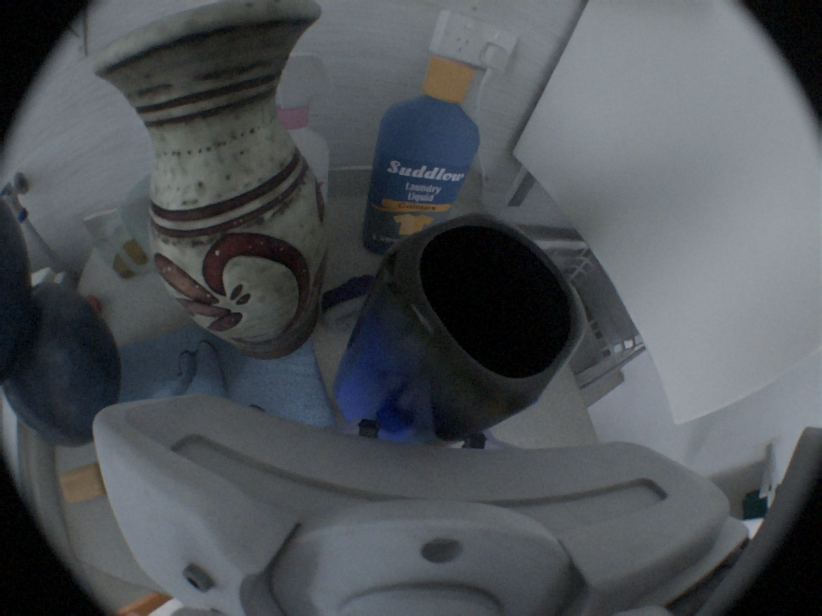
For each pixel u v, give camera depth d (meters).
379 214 0.320
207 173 0.098
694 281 0.190
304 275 0.181
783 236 0.070
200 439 0.055
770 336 0.094
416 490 0.057
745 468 0.247
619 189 0.268
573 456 0.076
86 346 0.112
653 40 0.125
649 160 0.214
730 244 0.138
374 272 0.368
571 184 0.344
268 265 0.146
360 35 0.228
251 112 0.096
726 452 0.344
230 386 0.237
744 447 0.280
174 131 0.073
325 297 0.298
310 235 0.170
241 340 0.192
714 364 0.164
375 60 0.267
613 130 0.247
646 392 0.715
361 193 0.445
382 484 0.058
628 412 0.786
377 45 0.247
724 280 0.151
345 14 0.195
